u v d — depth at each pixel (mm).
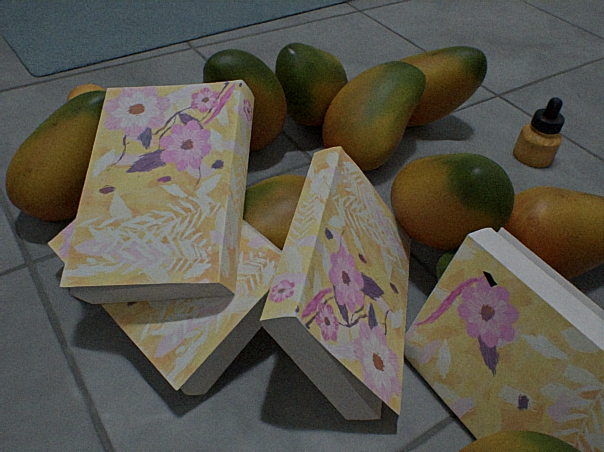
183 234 441
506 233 451
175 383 422
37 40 859
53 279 530
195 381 432
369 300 456
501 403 416
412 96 645
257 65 596
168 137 492
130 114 510
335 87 680
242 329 441
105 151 494
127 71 819
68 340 483
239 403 451
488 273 416
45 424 428
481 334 424
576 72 911
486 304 419
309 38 937
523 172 703
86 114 531
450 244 515
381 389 421
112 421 433
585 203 518
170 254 434
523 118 797
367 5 1054
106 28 903
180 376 424
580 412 371
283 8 1006
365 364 418
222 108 499
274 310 382
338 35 952
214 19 954
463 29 1004
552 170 711
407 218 531
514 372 406
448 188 468
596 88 876
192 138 488
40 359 468
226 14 972
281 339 391
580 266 529
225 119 492
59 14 929
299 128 741
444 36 978
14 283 523
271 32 944
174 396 452
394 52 920
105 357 473
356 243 472
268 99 613
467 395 438
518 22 1043
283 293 391
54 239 514
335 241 447
